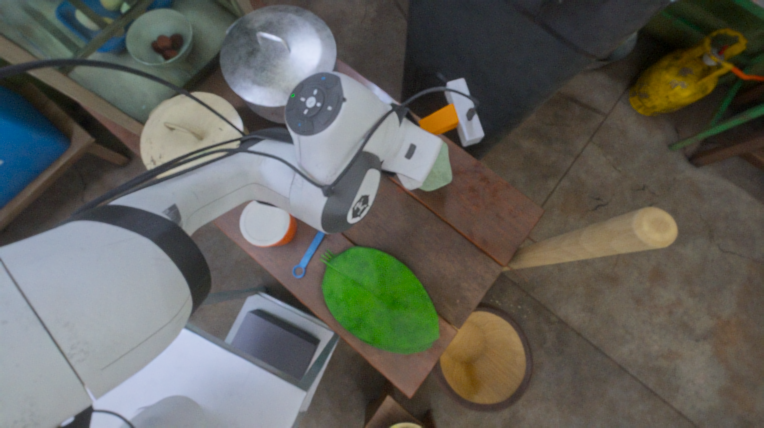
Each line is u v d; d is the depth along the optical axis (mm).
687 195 1627
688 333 1480
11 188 1300
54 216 1602
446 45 964
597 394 1425
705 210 1609
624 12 575
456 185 766
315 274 720
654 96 1586
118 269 183
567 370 1446
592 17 611
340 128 298
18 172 1283
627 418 1404
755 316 1497
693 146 1686
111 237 195
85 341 165
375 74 1782
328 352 1003
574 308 1505
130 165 1662
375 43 1826
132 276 186
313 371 801
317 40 665
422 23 967
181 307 214
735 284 1529
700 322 1491
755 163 1458
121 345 180
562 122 1717
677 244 1571
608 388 1430
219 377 681
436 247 734
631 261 1553
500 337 1186
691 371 1445
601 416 1405
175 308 208
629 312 1501
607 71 1786
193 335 700
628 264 1550
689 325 1488
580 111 1732
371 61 1800
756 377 1439
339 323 697
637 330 1483
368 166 341
